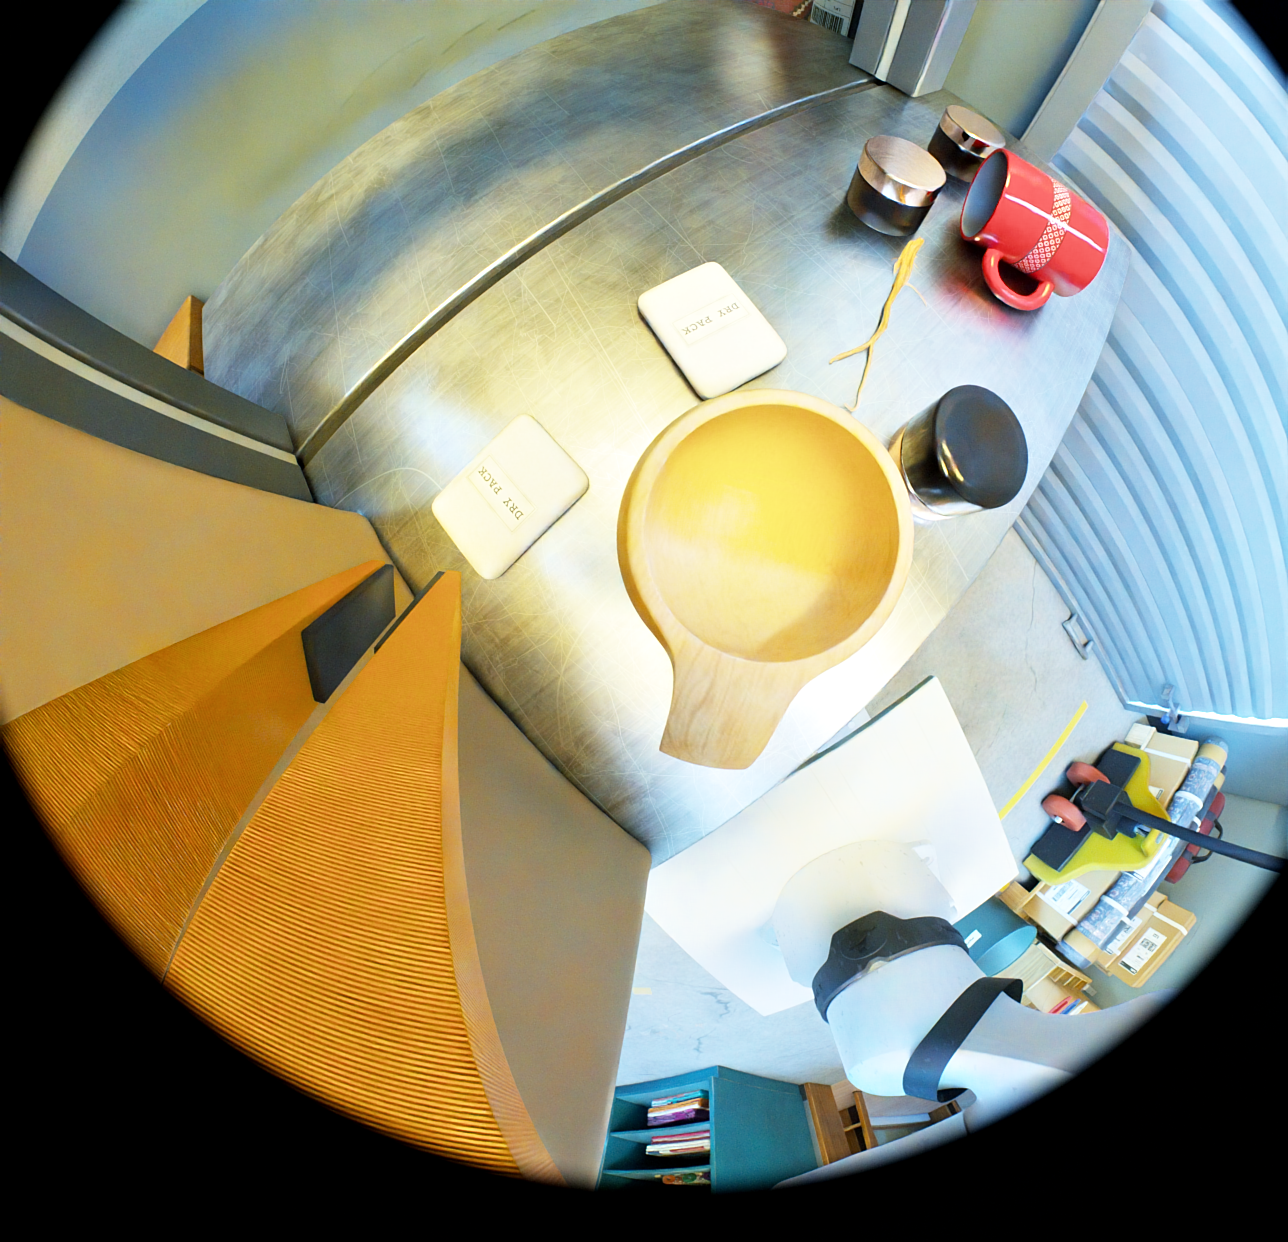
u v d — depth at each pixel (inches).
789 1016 23.22
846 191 10.20
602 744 7.28
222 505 4.16
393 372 9.29
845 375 8.84
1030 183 6.74
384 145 12.10
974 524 7.99
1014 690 33.96
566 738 7.31
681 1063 19.86
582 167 10.67
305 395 9.32
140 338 9.88
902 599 7.72
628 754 7.22
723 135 11.15
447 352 9.32
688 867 10.63
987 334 9.04
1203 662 17.35
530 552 8.19
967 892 9.25
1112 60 5.80
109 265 5.88
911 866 8.91
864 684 7.37
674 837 6.73
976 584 37.04
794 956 7.37
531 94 12.11
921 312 9.19
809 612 6.67
